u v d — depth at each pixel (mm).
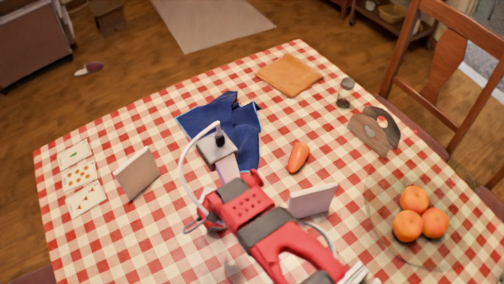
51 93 2068
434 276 519
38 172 694
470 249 544
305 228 601
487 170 1551
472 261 527
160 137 754
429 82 1056
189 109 812
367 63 2164
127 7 2882
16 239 1342
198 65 2168
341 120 777
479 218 587
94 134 768
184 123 778
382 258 553
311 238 299
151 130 770
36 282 786
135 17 2714
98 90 2048
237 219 308
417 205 568
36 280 790
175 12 2707
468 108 1879
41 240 1348
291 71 890
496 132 1738
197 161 707
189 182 673
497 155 1617
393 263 544
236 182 343
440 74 997
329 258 284
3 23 1697
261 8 2707
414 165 685
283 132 755
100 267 550
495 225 571
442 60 964
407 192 589
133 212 628
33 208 1463
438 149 1080
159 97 846
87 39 2527
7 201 1486
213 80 883
